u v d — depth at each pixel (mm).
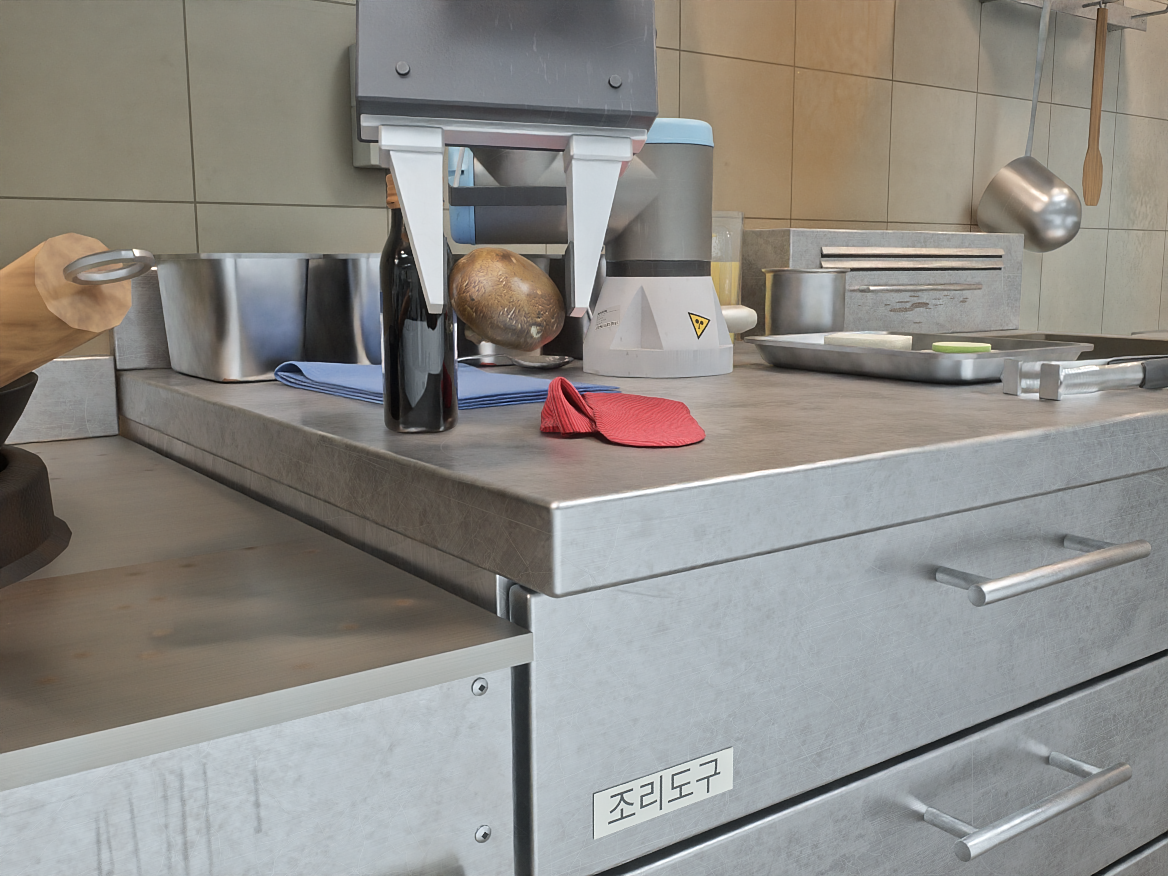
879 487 548
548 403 643
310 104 1119
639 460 527
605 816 511
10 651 431
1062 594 715
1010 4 1749
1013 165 1687
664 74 1372
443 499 507
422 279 515
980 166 1756
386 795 442
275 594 505
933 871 671
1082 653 739
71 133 995
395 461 544
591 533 447
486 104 510
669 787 532
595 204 528
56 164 992
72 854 374
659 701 522
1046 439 628
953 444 580
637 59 526
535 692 479
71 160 998
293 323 890
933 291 1423
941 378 847
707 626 534
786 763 580
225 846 406
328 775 426
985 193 1701
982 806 693
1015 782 712
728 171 1452
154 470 811
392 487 549
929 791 658
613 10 527
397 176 513
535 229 911
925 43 1644
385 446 570
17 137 971
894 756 634
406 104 506
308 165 1126
